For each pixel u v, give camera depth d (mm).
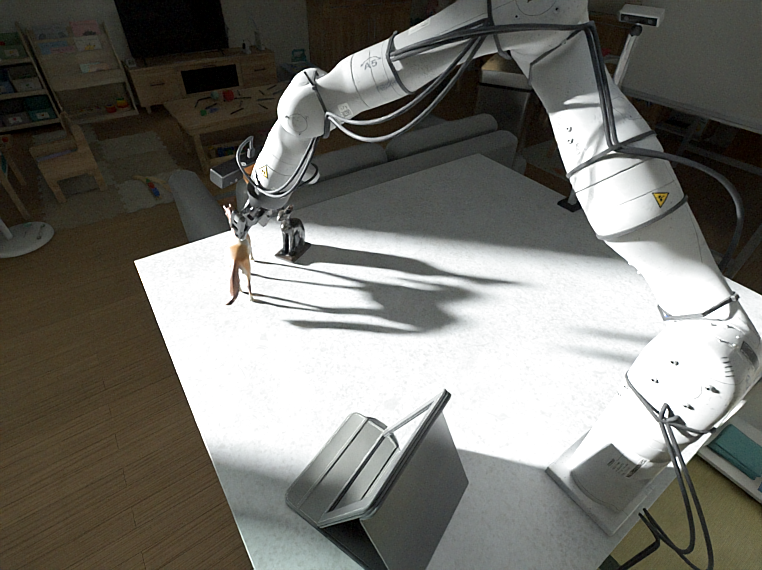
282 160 633
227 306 916
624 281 1011
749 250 1932
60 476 1377
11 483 1355
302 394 749
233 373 780
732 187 393
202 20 3885
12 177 2961
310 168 739
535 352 835
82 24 3591
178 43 3876
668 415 450
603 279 1015
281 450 668
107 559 1200
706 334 415
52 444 1460
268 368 791
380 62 494
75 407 1574
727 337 412
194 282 974
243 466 647
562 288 986
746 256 1950
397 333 866
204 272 1003
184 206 1716
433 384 771
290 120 553
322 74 575
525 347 844
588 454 584
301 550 561
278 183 672
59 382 1657
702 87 1838
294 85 551
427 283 989
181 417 1554
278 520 589
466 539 576
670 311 480
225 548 1230
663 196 406
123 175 2998
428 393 756
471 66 5404
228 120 2844
